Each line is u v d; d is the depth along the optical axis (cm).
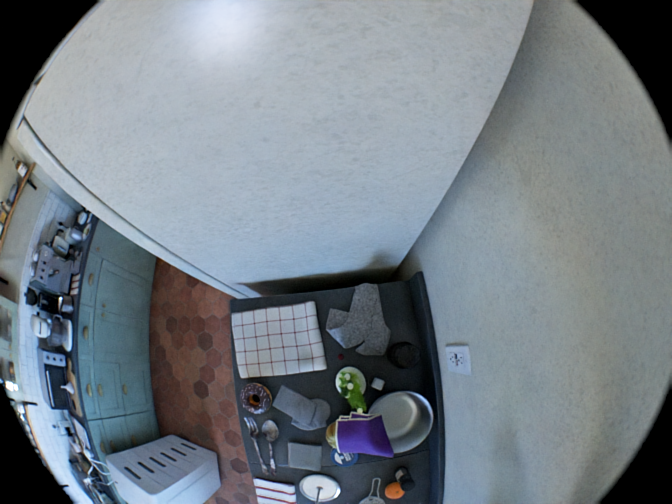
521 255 23.7
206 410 130.6
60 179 12.6
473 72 14.4
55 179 11.7
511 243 25.6
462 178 35.8
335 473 49.1
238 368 61.9
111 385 83.6
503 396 25.8
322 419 55.3
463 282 40.9
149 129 16.0
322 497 44.6
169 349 147.5
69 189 15.6
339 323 66.6
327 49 13.4
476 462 27.9
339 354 62.4
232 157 24.3
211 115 17.7
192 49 9.8
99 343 84.9
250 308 69.3
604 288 9.9
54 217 67.5
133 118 13.5
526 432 17.6
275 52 12.9
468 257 38.3
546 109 12.5
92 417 51.1
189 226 36.8
